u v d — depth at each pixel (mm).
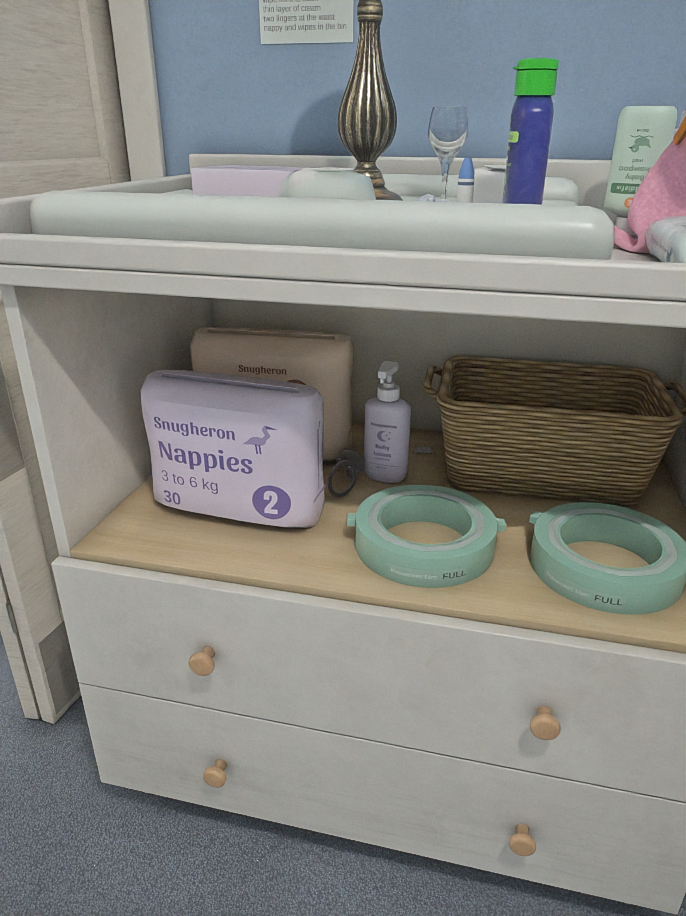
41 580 1140
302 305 1187
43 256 679
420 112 1034
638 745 772
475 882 984
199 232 664
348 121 819
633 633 738
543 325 1106
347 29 1007
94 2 1055
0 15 911
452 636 766
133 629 884
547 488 987
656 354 1084
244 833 1050
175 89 1103
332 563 853
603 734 777
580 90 974
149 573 848
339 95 1050
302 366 1017
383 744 869
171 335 1086
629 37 934
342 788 924
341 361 1019
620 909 951
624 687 742
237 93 1083
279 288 635
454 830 908
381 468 1036
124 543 891
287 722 892
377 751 876
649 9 915
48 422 806
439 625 764
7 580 1093
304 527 917
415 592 801
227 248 631
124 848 1027
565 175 995
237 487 892
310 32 1020
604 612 770
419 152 1058
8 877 986
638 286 562
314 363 1013
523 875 915
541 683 766
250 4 1024
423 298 608
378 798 916
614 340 1090
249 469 874
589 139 997
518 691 779
